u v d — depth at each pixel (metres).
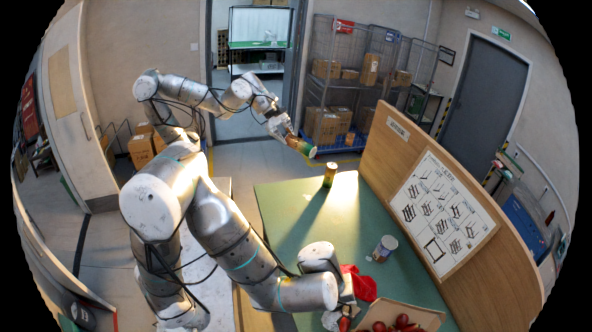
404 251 0.907
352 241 0.946
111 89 1.803
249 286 0.410
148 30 1.608
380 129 1.087
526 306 0.242
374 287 0.763
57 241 1.166
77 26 0.641
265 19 4.909
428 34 2.553
